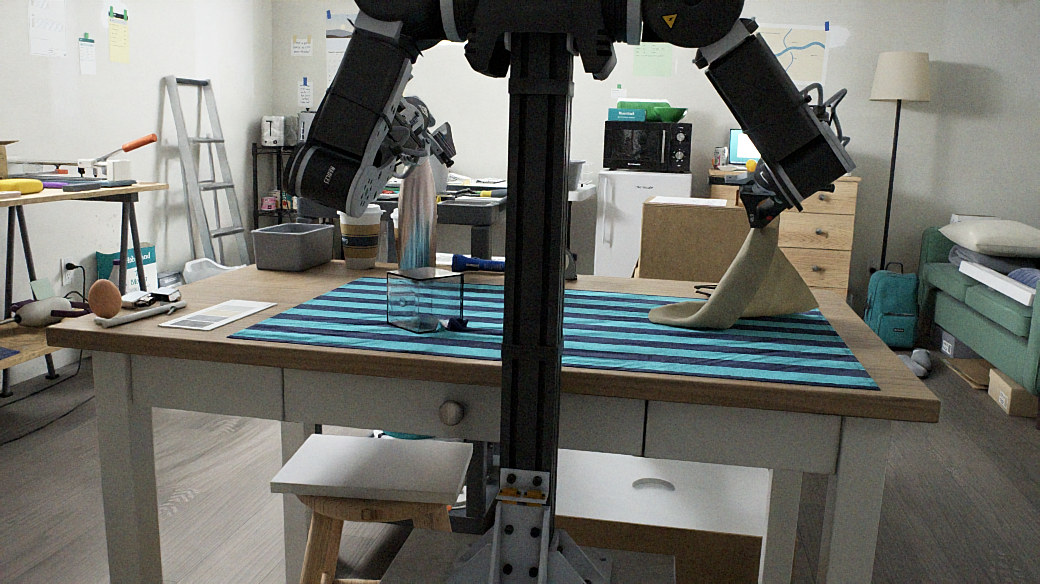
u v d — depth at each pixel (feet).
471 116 16.324
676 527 5.923
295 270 5.275
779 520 5.247
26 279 10.735
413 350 3.492
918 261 15.245
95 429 9.196
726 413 3.345
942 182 14.928
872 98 14.177
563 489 6.857
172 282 13.450
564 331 3.909
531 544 3.156
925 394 3.094
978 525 7.496
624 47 15.559
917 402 3.038
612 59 2.833
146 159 13.079
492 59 3.145
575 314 4.283
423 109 3.743
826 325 4.204
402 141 3.081
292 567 5.979
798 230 14.236
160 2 13.119
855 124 15.037
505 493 3.087
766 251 4.102
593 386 3.258
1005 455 9.238
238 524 7.136
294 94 16.919
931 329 15.411
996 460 9.084
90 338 3.650
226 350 3.531
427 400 3.573
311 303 4.348
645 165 14.323
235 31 15.417
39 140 10.793
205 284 4.784
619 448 3.451
